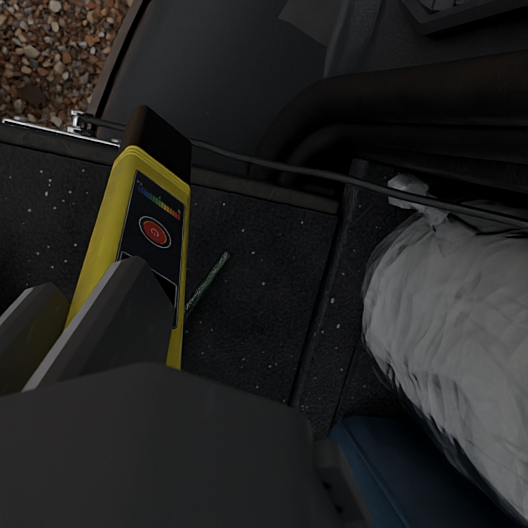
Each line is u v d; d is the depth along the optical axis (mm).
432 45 295
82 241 317
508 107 177
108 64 416
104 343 101
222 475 55
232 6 378
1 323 120
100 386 62
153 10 386
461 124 213
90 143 303
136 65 389
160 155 205
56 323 130
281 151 363
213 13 378
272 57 393
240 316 355
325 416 395
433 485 330
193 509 51
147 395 59
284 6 385
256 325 360
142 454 53
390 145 279
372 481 330
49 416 61
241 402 64
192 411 60
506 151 198
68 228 313
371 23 375
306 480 60
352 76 284
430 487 326
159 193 185
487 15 243
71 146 300
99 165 306
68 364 91
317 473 67
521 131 189
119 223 156
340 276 363
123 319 110
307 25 392
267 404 66
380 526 305
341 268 362
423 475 338
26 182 300
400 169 351
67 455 55
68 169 303
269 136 361
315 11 389
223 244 337
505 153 200
